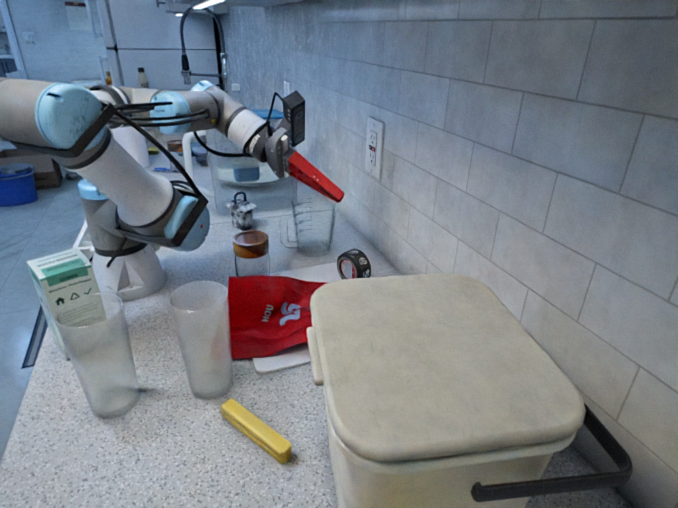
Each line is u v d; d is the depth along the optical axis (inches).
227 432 20.64
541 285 20.79
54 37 190.57
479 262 24.99
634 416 17.17
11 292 94.56
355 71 37.10
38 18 185.85
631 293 16.55
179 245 26.46
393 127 32.25
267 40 64.67
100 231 28.47
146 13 103.85
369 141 35.87
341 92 40.69
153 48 107.44
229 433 20.59
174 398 22.45
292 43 53.05
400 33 29.43
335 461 16.00
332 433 12.08
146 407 21.87
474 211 24.75
